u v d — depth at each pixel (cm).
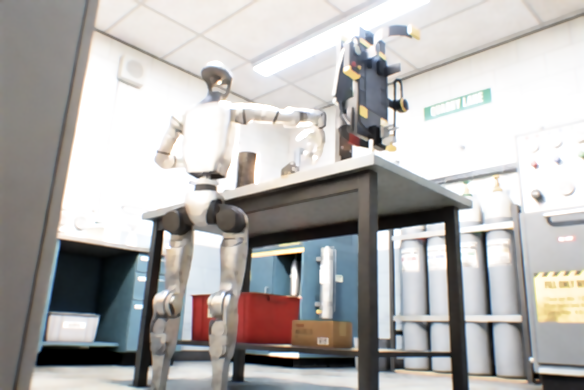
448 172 472.3
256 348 197.8
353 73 212.2
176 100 521.3
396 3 406.1
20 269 53.5
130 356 380.5
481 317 388.5
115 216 450.2
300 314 436.2
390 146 211.4
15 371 51.5
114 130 464.4
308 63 513.2
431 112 500.7
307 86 560.5
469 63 484.6
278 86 562.9
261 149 599.3
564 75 419.5
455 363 201.7
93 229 387.7
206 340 242.8
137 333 380.6
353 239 507.7
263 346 195.5
